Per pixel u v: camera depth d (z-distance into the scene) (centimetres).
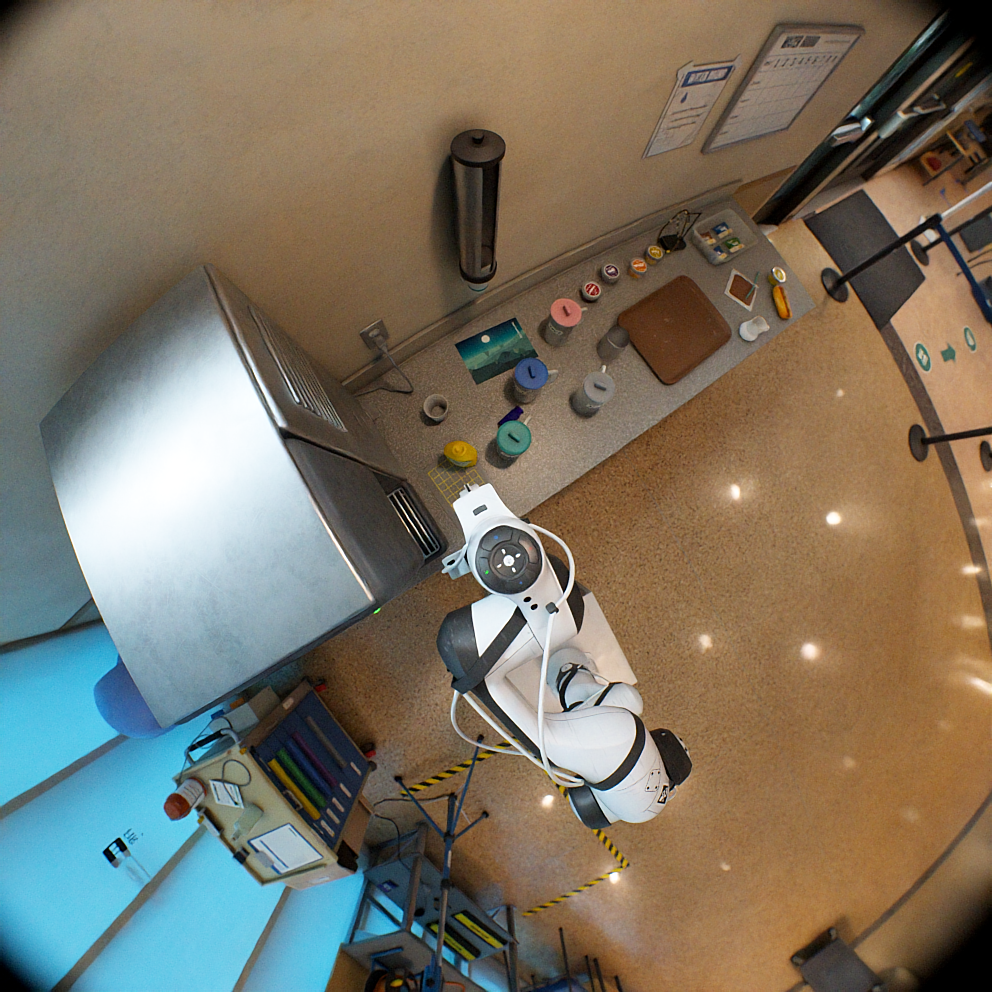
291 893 125.6
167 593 36.7
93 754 95.6
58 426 38.3
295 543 37.1
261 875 111.1
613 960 183.1
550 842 194.1
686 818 194.0
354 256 66.7
